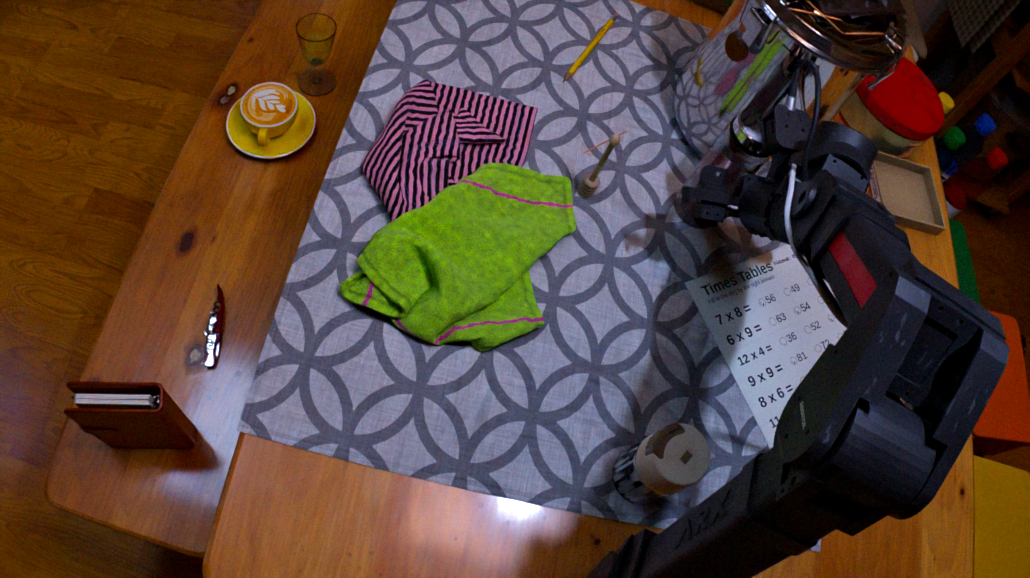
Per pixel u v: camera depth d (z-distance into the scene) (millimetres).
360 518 623
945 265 917
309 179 1108
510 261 745
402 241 709
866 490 330
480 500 653
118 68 1651
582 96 896
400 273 708
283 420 646
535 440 688
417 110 817
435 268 702
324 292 710
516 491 662
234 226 1046
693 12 1026
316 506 619
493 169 793
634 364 745
